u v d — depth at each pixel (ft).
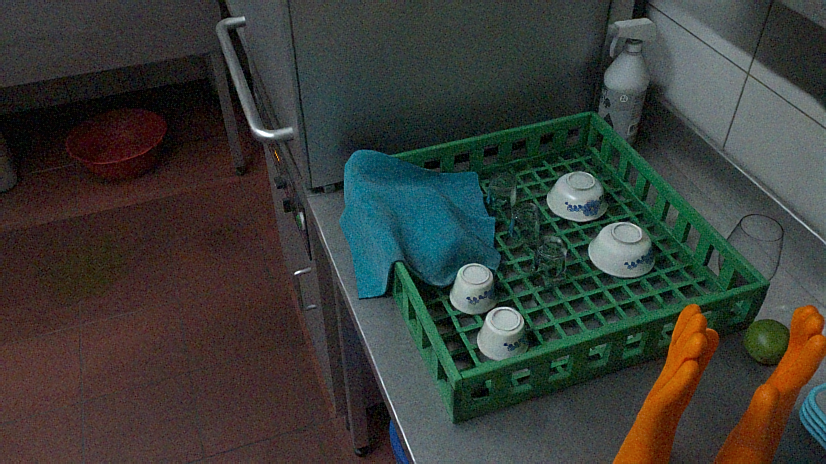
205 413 6.624
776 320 3.729
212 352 7.149
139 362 7.068
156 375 6.950
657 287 3.912
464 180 4.516
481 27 4.194
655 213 4.195
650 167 4.167
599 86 4.787
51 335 7.335
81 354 7.154
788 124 3.787
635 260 3.861
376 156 4.233
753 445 2.719
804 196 3.800
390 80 4.208
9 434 6.483
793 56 3.652
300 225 4.924
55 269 8.044
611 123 4.643
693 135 4.460
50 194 9.038
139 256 8.185
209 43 7.935
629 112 4.564
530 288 3.856
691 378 2.422
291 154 4.866
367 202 3.915
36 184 9.192
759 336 3.432
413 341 3.653
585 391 3.416
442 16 4.061
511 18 4.226
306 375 6.930
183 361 7.071
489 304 3.724
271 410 6.641
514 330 3.428
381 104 4.292
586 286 3.923
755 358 3.475
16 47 7.274
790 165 3.840
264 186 9.110
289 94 4.190
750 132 4.061
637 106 4.554
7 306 7.638
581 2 4.324
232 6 6.575
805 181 3.770
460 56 4.270
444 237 3.877
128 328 7.393
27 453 6.339
